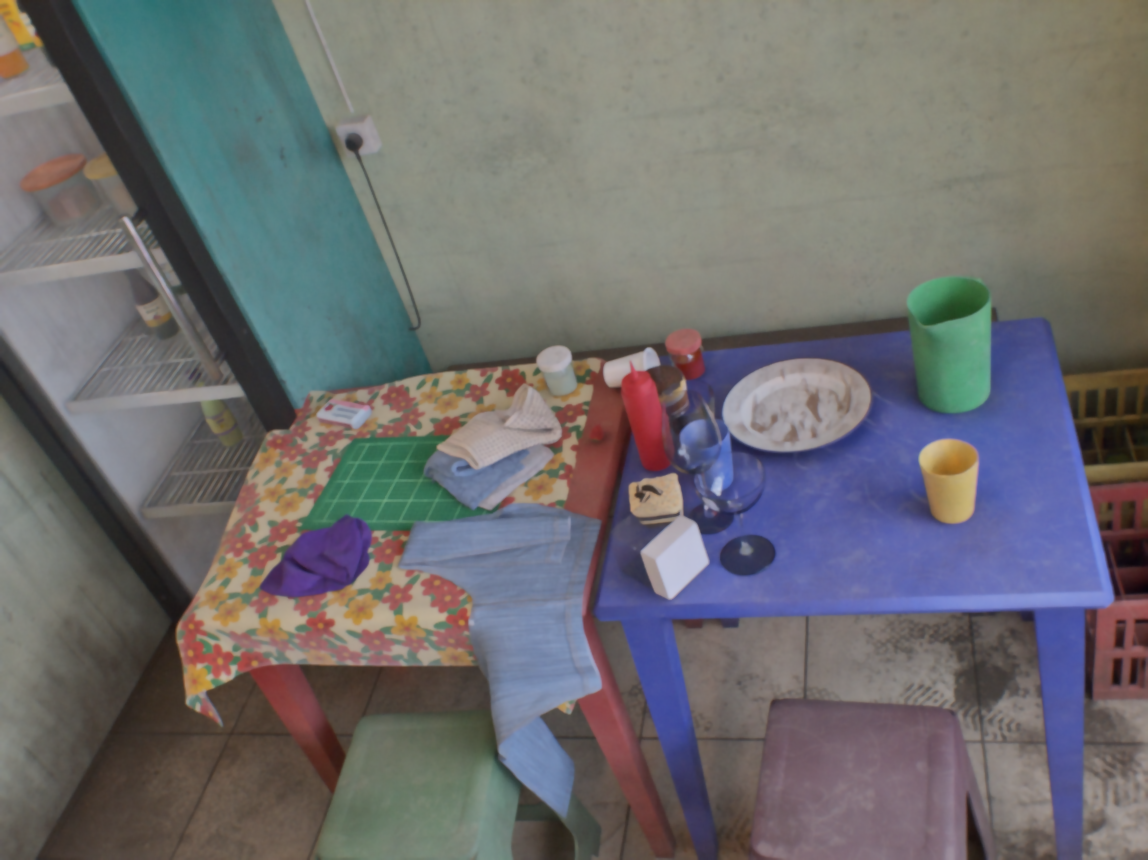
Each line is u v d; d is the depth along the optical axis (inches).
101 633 105.65
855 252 92.20
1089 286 90.20
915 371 69.89
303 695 77.14
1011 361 68.16
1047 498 59.05
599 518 67.55
